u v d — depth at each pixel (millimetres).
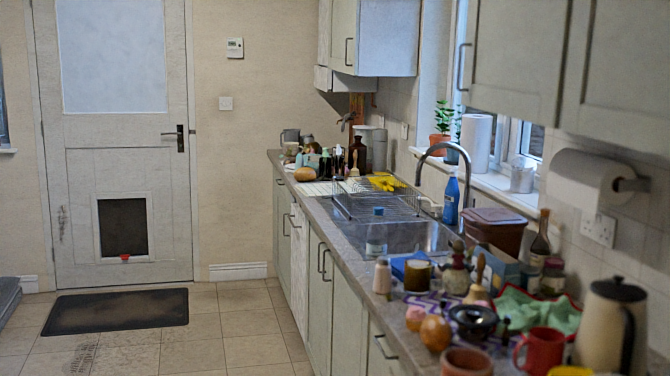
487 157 2574
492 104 1667
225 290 4086
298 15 3944
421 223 2580
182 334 3482
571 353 1484
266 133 4076
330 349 2563
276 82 4012
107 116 3832
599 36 1252
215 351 3306
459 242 1820
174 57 3837
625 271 1650
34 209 3866
